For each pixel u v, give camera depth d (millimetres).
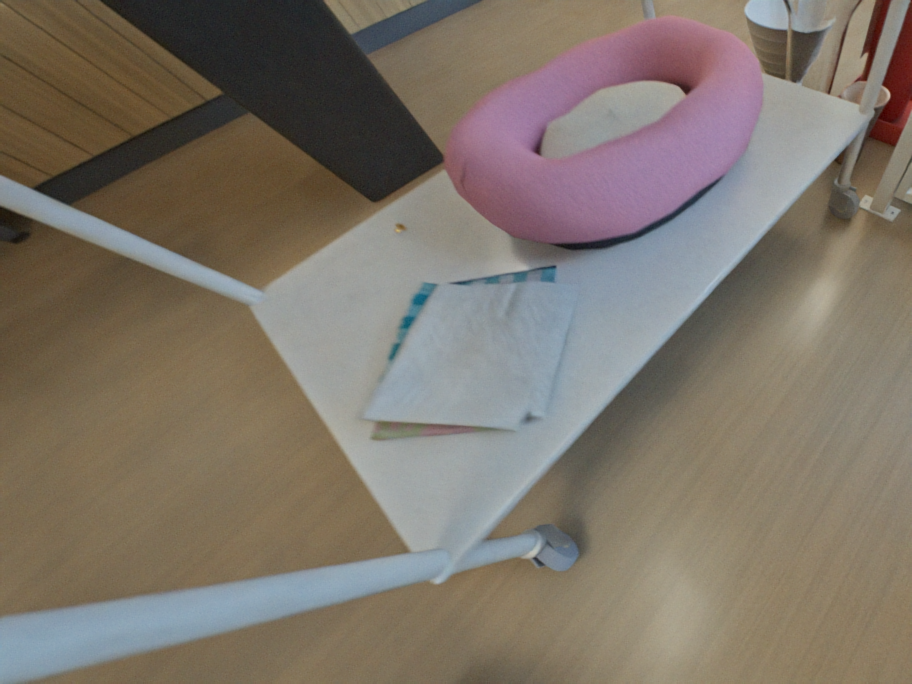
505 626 402
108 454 529
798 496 449
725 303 592
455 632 402
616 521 447
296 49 556
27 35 704
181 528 471
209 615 139
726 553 424
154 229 782
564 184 308
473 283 380
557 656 387
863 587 401
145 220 801
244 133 955
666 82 471
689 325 576
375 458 302
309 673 390
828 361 533
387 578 215
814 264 620
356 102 649
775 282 607
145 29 446
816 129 481
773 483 458
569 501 462
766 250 641
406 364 315
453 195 461
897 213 661
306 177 835
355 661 393
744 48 399
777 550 423
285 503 480
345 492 482
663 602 405
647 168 319
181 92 896
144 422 551
